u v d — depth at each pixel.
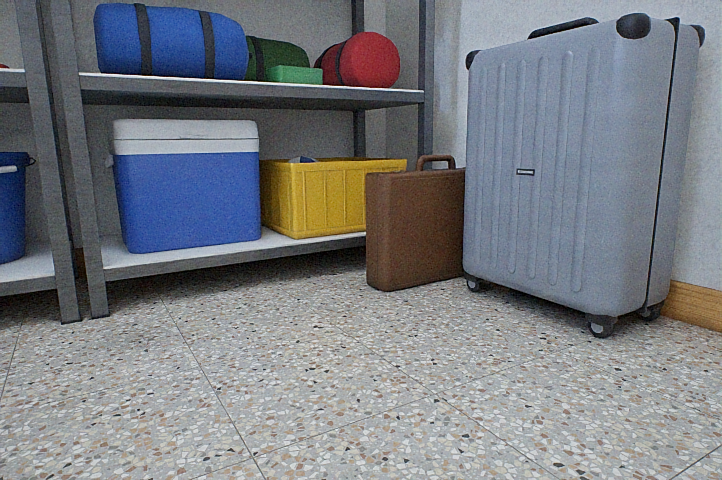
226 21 1.202
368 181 1.273
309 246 1.369
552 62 0.960
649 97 0.858
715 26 0.947
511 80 1.053
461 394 0.762
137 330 1.042
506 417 0.698
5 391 0.790
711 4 0.948
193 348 0.947
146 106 1.512
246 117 1.678
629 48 0.835
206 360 0.894
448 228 1.353
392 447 0.633
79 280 1.434
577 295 0.971
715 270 0.996
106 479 0.579
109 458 0.618
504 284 1.150
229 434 0.666
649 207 0.919
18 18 0.952
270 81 1.327
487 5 1.438
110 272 1.116
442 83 1.649
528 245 1.061
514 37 1.367
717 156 0.969
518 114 1.043
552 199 0.997
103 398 0.765
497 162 1.111
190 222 1.281
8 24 1.307
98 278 1.104
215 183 1.295
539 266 1.045
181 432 0.672
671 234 0.978
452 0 1.562
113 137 1.180
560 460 0.603
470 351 0.917
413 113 1.806
